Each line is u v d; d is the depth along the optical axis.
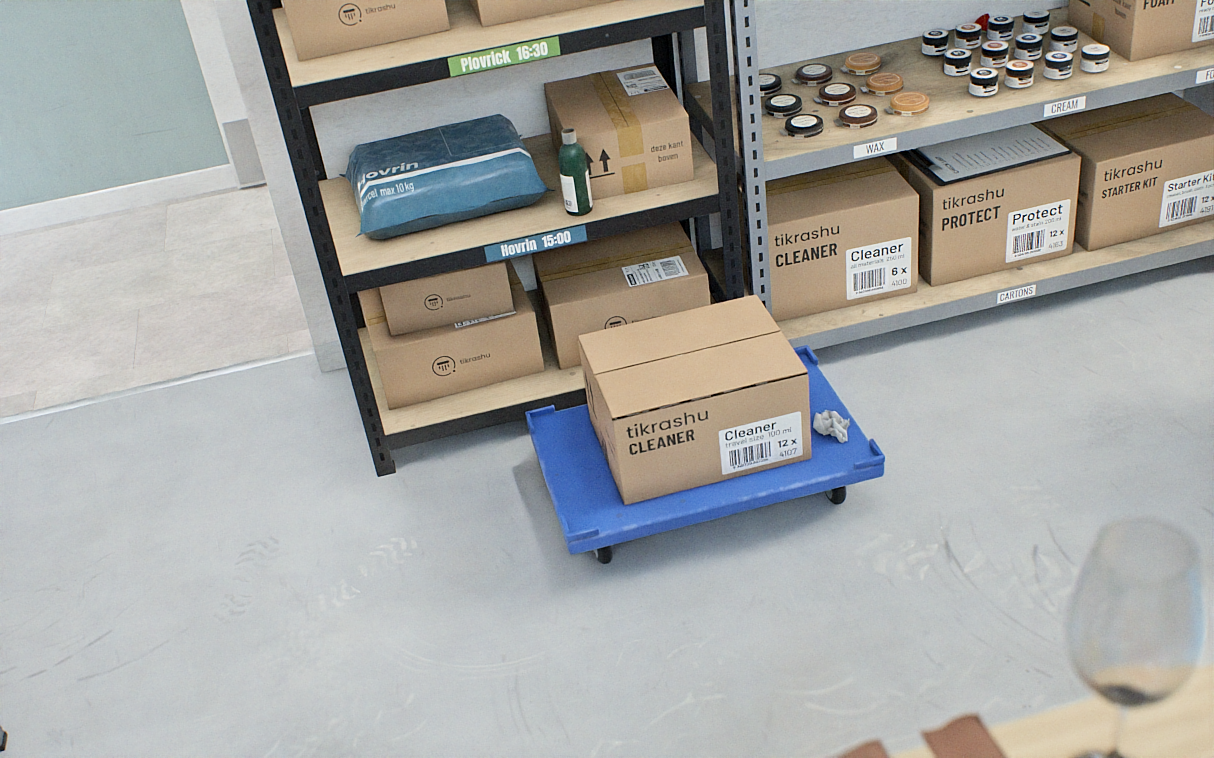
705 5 2.428
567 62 2.912
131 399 3.167
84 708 2.366
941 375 2.882
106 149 3.927
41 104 3.814
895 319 2.921
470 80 2.881
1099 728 0.982
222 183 4.058
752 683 2.239
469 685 2.307
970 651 2.242
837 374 2.928
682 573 2.473
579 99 2.745
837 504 2.563
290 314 3.407
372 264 2.567
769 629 2.335
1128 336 2.920
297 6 2.369
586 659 2.326
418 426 2.774
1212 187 3.029
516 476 2.763
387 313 2.753
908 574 2.405
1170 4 2.765
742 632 2.336
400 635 2.425
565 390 2.819
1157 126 3.011
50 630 2.542
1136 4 2.747
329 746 2.232
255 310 3.443
